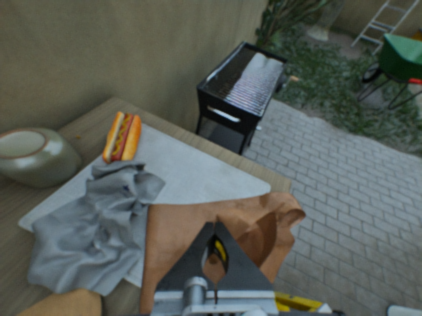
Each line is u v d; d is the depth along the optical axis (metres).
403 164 1.897
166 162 0.421
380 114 2.410
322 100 2.343
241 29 1.429
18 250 0.286
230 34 1.245
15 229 0.300
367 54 3.685
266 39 1.257
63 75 0.399
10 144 0.301
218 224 0.187
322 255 1.179
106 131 0.441
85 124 0.440
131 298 0.277
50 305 0.257
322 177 1.574
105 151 0.355
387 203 1.550
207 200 0.388
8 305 0.255
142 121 0.483
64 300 0.260
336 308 1.029
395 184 1.703
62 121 0.438
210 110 0.742
